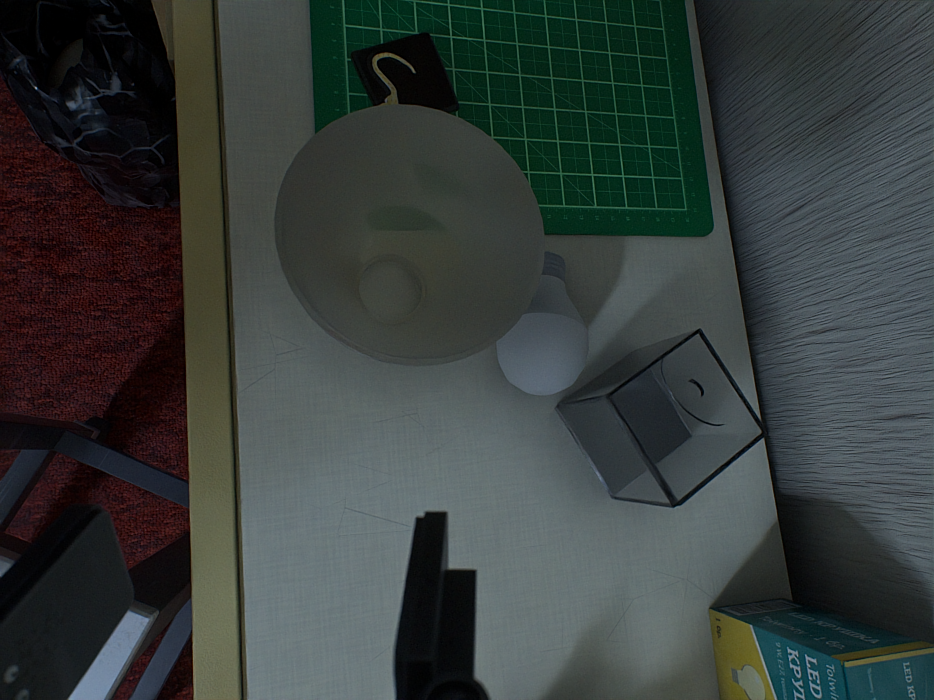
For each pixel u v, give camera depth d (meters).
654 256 0.458
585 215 0.446
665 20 0.493
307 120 0.408
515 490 0.402
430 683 0.101
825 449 0.428
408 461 0.388
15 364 1.044
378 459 0.383
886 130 0.372
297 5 0.420
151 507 1.058
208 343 0.370
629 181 0.460
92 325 1.082
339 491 0.374
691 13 0.505
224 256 0.382
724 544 0.433
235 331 0.375
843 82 0.399
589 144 0.457
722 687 0.410
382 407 0.389
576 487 0.413
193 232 0.379
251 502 0.361
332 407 0.381
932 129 0.346
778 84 0.451
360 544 0.372
